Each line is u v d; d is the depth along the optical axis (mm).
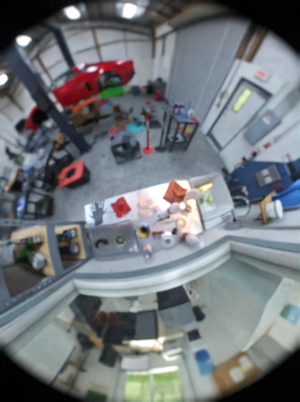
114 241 599
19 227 1379
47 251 292
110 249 636
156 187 762
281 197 207
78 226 678
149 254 487
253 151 908
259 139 692
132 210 717
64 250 509
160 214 710
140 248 647
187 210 697
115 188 1714
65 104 872
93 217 699
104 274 376
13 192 1109
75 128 1299
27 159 847
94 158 1917
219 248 346
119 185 1728
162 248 646
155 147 1944
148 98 3003
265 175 419
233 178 899
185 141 1670
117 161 1870
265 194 476
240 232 372
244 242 262
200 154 1947
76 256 606
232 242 329
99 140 2076
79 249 613
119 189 1709
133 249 641
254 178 581
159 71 1841
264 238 189
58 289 182
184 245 587
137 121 2291
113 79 916
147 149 1890
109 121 2361
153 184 1730
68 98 778
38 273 248
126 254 633
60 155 2049
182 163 1857
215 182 980
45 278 228
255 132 694
